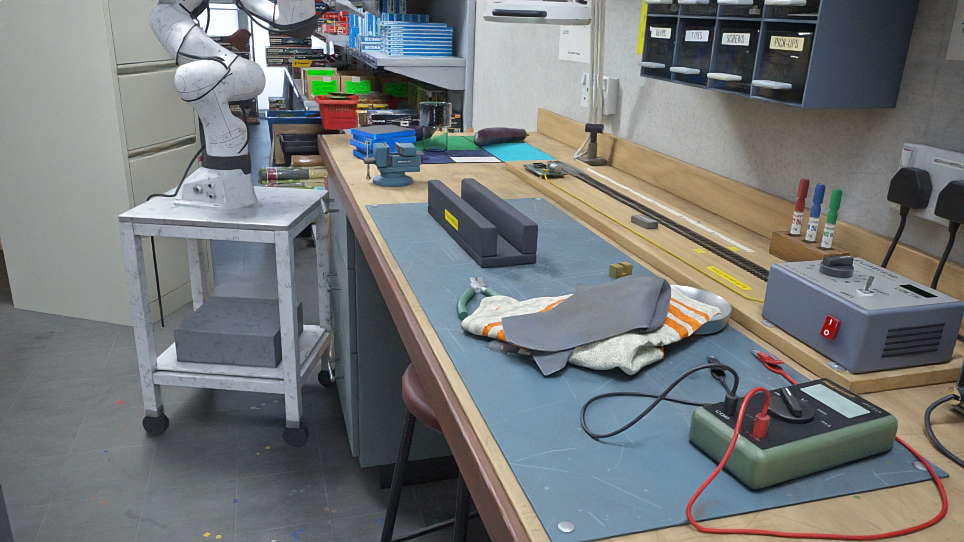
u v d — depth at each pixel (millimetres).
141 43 2603
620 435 633
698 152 1425
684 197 1450
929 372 737
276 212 1969
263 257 3620
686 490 563
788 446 563
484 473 580
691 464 596
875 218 1021
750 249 1097
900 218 981
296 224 1935
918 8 934
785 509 550
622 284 805
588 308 786
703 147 1407
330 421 2225
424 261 1046
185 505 1836
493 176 1598
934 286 881
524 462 591
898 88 967
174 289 2957
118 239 2702
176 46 1933
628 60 1668
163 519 1785
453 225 1139
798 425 589
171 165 2842
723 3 1044
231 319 2139
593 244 1147
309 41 5485
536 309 855
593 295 802
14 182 2741
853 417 604
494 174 1618
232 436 2132
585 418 658
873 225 1025
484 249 1017
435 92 3144
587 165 1654
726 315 835
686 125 1459
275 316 2169
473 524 1803
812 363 759
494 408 669
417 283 963
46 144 2647
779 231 1103
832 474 589
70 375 2442
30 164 2695
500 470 585
